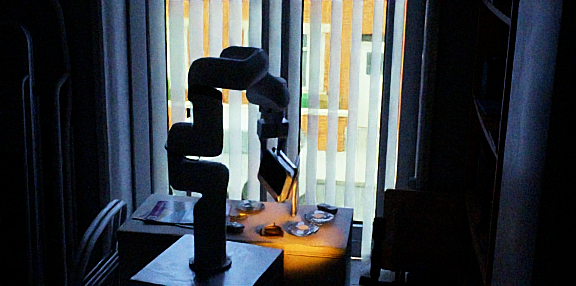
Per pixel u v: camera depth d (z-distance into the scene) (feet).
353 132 9.879
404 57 9.887
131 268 8.585
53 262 10.113
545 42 2.623
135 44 9.890
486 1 7.671
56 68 9.741
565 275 3.541
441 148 9.296
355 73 9.655
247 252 7.670
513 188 3.125
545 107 2.554
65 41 9.503
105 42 9.596
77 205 10.213
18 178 9.939
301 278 8.315
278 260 7.654
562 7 2.380
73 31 9.578
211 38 9.698
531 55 2.887
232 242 7.905
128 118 10.583
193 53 9.812
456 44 8.943
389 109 9.563
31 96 9.137
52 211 9.947
